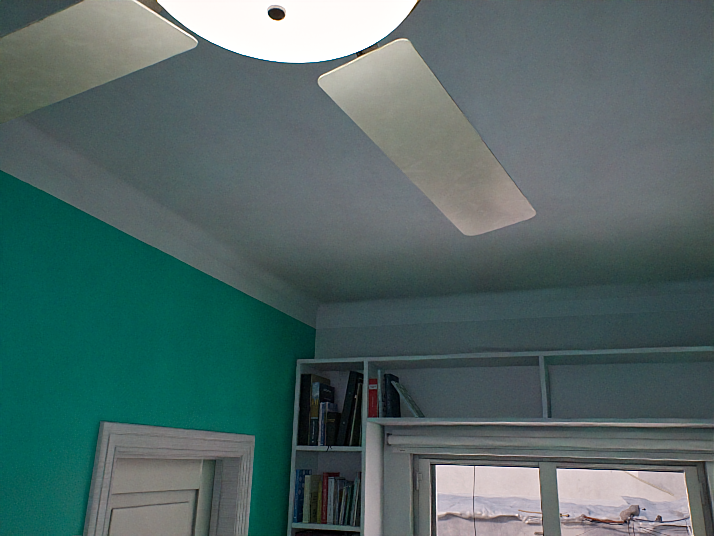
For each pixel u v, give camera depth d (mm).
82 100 1491
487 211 1011
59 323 1706
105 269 1887
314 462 3090
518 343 2970
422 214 2115
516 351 2963
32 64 660
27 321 1609
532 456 2861
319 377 3078
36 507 1594
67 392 1714
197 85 1417
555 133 1583
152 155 1751
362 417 2843
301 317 3196
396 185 1899
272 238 2379
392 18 557
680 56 1282
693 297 2772
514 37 1234
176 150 1718
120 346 1922
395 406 2869
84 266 1808
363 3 517
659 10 1157
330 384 3232
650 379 2730
